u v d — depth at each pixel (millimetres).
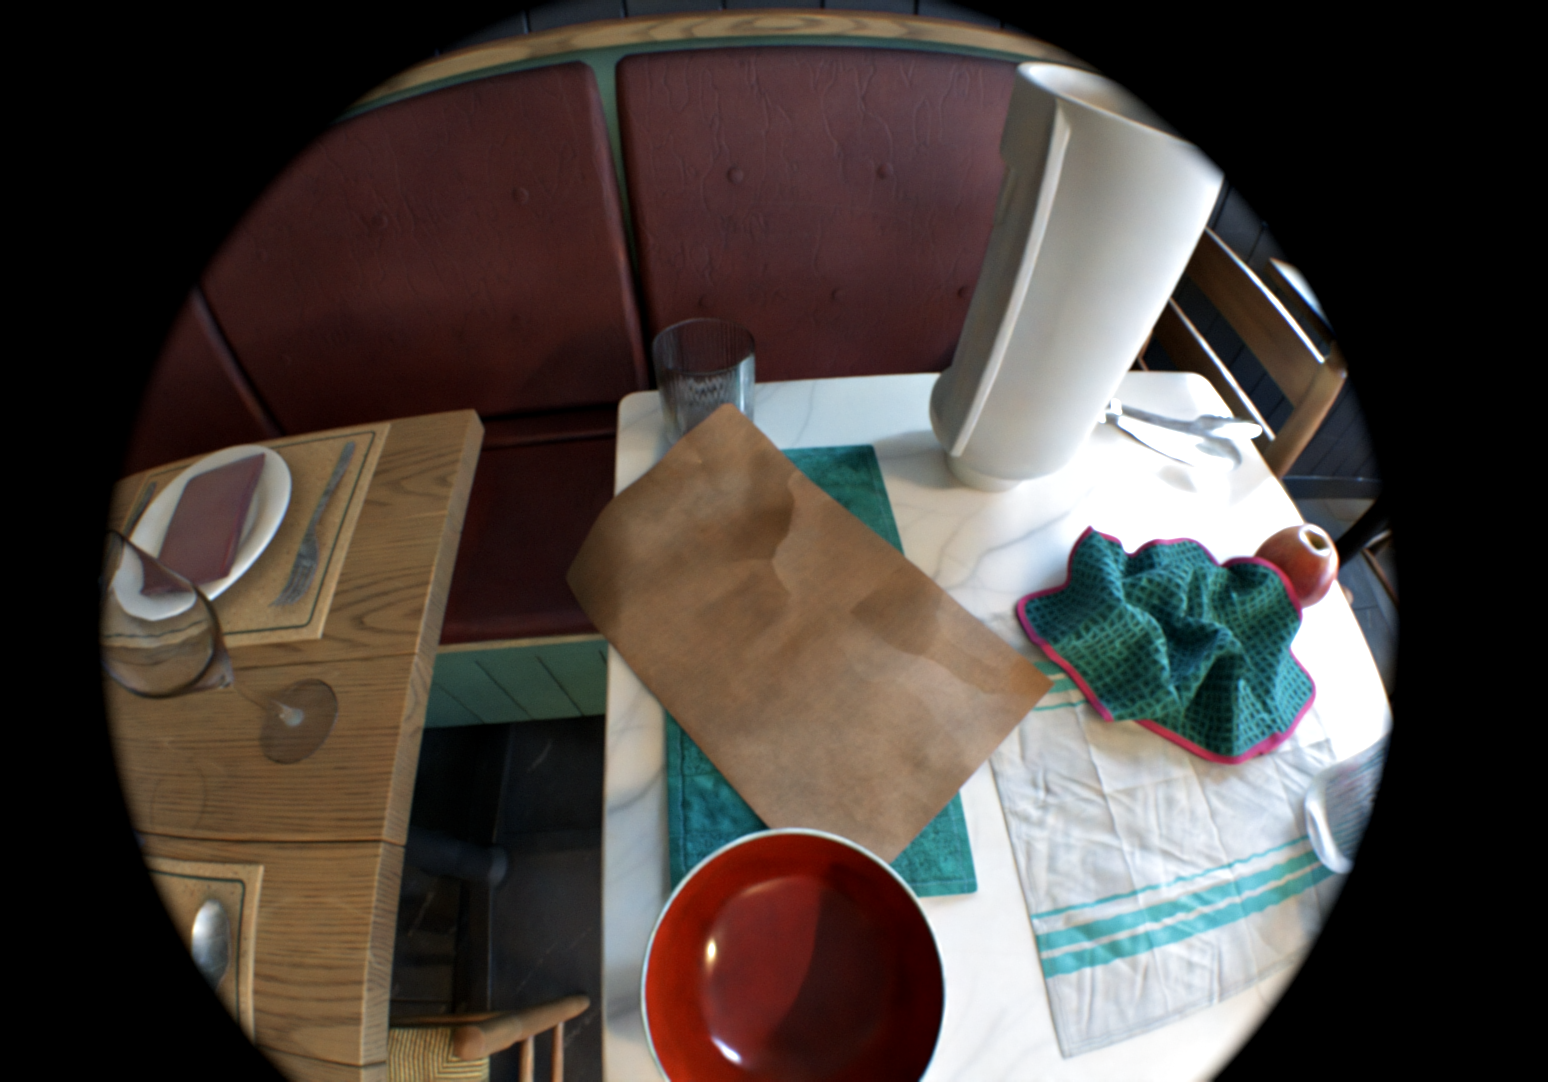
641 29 510
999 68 581
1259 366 1049
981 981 310
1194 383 572
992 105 620
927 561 455
